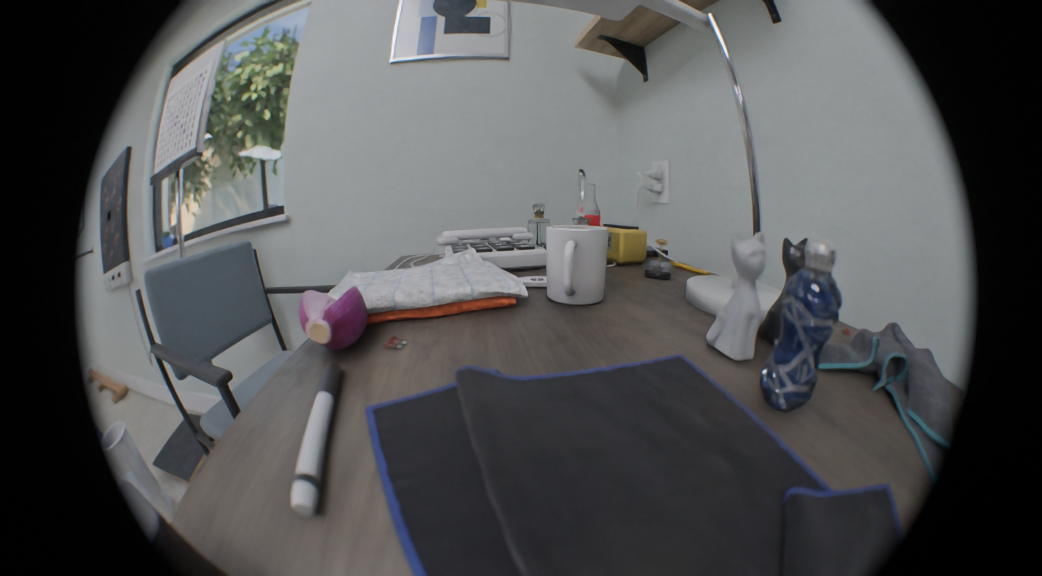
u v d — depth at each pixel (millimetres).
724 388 172
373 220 814
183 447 449
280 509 73
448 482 113
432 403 173
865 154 165
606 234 345
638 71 692
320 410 136
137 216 390
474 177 849
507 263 534
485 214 891
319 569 53
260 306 663
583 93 832
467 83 749
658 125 679
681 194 650
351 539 73
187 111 248
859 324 223
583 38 624
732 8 281
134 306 473
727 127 450
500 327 297
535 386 193
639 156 803
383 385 190
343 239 805
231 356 778
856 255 226
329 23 534
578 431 147
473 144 817
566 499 103
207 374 231
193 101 247
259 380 559
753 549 55
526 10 689
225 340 495
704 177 558
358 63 634
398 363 222
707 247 587
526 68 769
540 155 872
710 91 460
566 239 334
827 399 125
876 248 184
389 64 666
